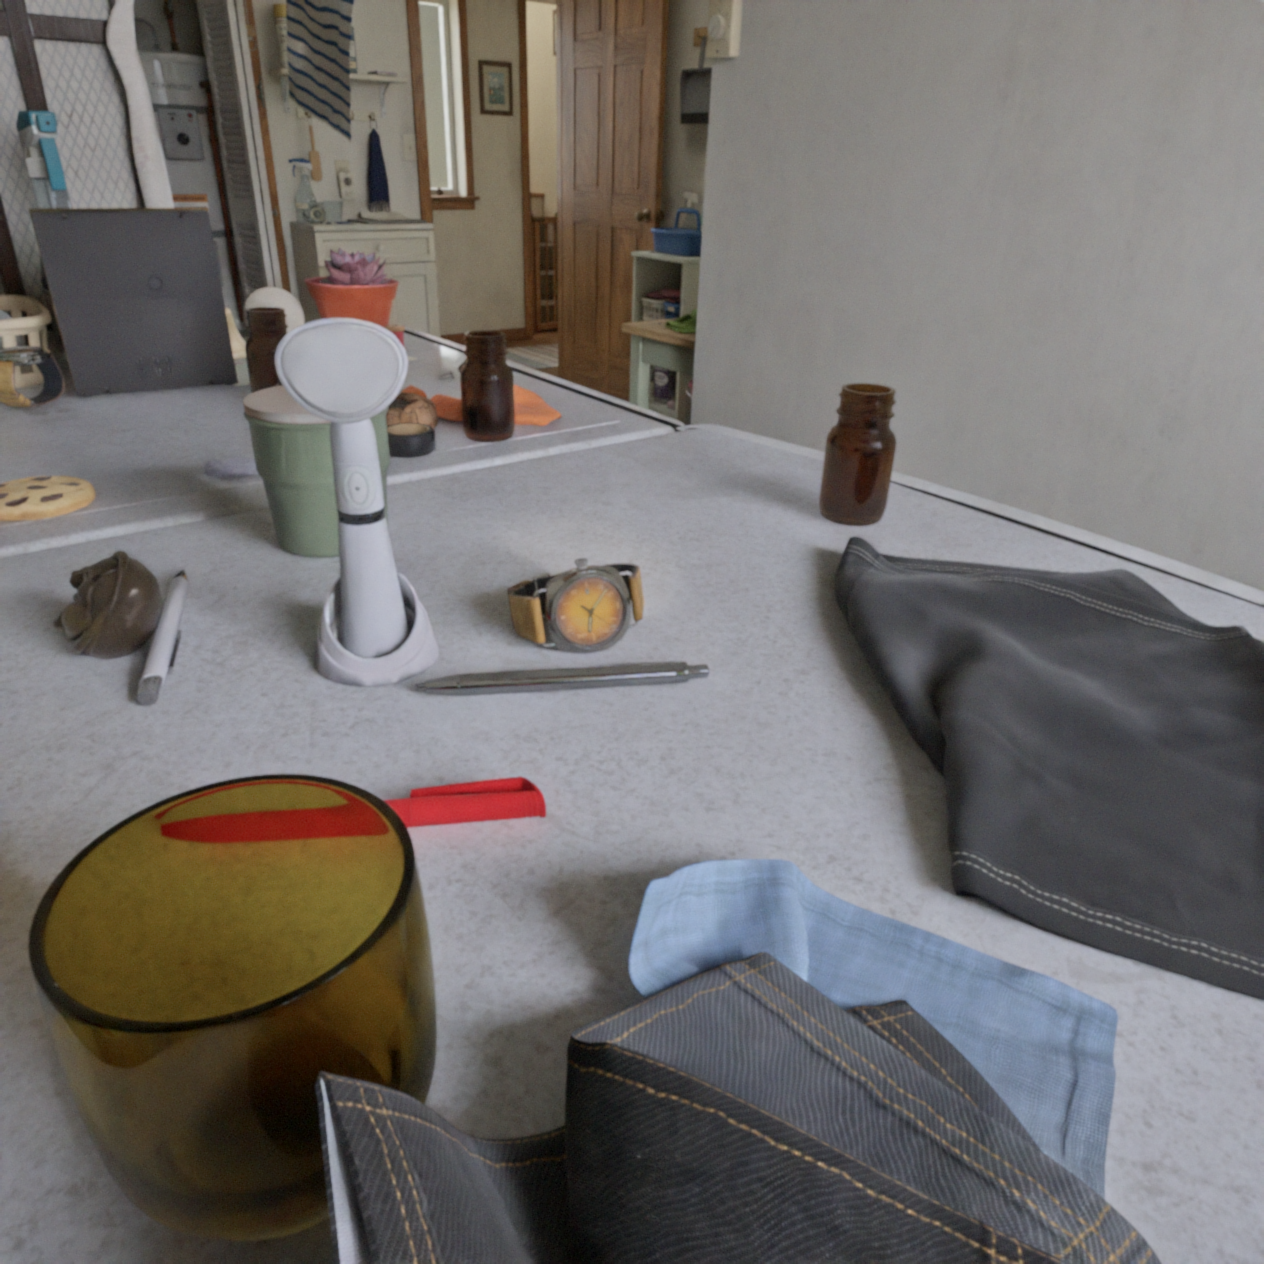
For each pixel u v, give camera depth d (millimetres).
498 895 308
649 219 4427
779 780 370
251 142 3759
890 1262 176
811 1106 225
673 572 554
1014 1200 199
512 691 420
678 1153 192
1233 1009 274
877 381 1789
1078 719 402
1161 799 359
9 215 1078
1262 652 451
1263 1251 212
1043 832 332
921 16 1523
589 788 362
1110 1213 197
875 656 437
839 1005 268
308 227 3983
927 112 1560
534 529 611
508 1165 212
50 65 1041
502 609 502
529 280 6437
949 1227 185
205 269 921
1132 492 1454
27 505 615
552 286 7098
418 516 627
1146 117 1299
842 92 1681
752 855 330
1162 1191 224
